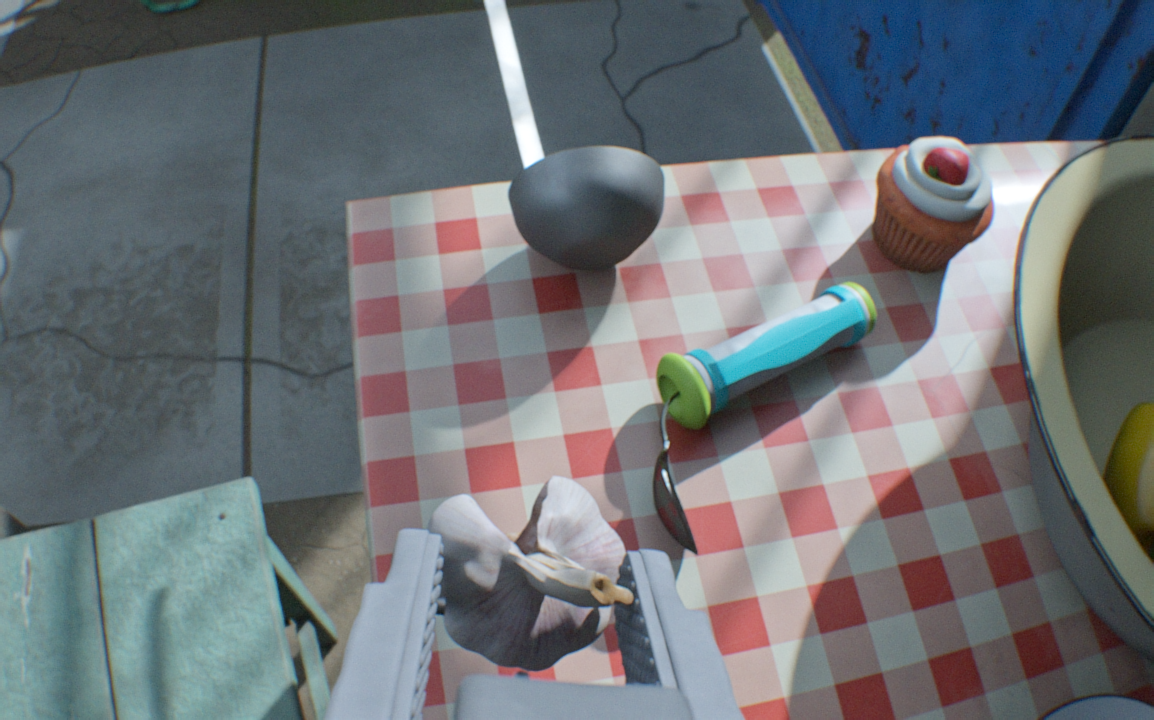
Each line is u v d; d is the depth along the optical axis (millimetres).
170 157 1562
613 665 380
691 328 479
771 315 485
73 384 1293
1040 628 390
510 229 511
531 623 229
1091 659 381
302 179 1535
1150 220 444
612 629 389
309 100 1649
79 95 1662
